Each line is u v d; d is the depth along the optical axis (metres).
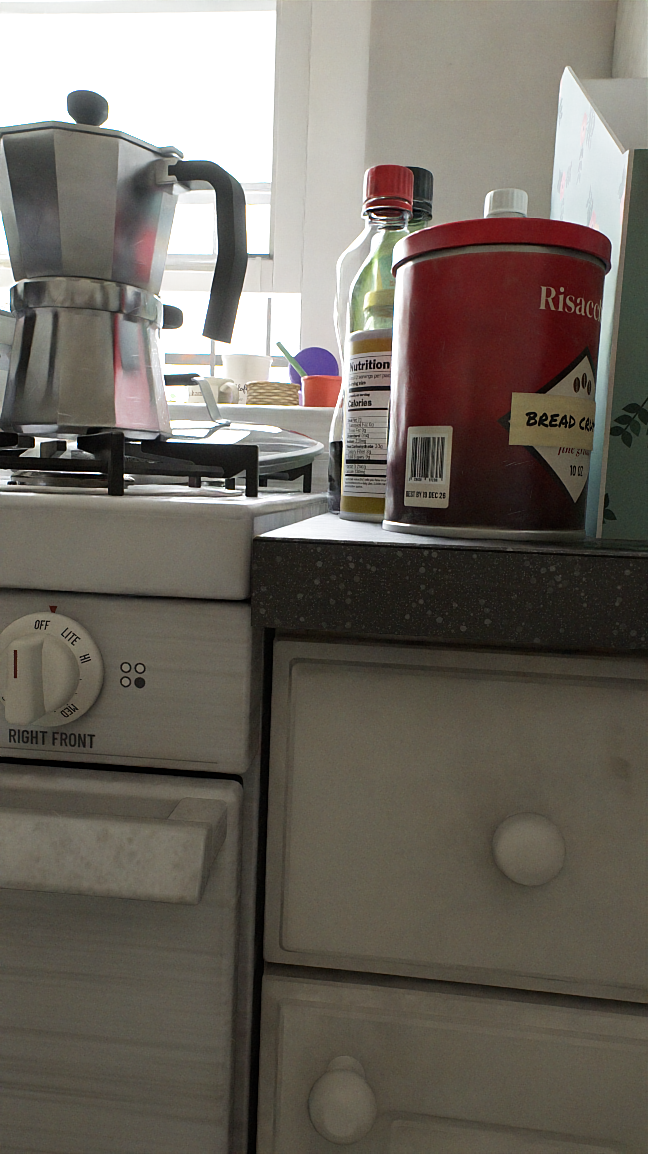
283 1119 0.423
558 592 0.336
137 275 0.455
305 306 1.144
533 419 0.376
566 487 0.389
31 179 0.429
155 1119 0.395
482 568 0.338
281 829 0.411
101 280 0.441
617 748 0.384
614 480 0.423
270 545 0.347
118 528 0.368
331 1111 0.387
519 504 0.381
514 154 0.935
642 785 0.385
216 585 0.366
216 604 0.377
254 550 0.348
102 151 0.425
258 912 0.438
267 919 0.418
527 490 0.380
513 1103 0.409
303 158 1.133
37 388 0.443
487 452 0.378
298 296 1.169
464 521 0.384
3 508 0.373
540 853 0.363
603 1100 0.403
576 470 0.393
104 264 0.440
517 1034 0.405
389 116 0.945
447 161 0.943
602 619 0.335
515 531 0.382
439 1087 0.412
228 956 0.384
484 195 0.943
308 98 1.117
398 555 0.341
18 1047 0.399
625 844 0.389
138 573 0.369
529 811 0.392
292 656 0.401
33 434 0.466
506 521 0.381
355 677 0.395
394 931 0.406
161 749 0.386
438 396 0.386
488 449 0.378
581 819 0.390
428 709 0.392
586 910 0.394
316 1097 0.391
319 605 0.347
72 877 0.334
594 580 0.334
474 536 0.383
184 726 0.384
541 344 0.373
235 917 0.385
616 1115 0.403
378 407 0.495
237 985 0.399
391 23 0.935
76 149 0.422
